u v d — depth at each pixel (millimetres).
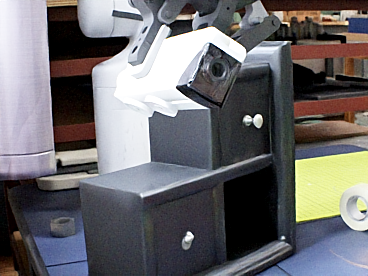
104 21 848
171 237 588
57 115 1644
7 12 732
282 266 679
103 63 890
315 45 1524
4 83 742
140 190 561
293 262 688
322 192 937
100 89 880
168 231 584
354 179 999
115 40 2429
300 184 986
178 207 591
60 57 1821
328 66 5913
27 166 760
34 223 857
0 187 2691
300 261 690
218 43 371
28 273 1985
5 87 743
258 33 474
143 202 552
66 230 799
